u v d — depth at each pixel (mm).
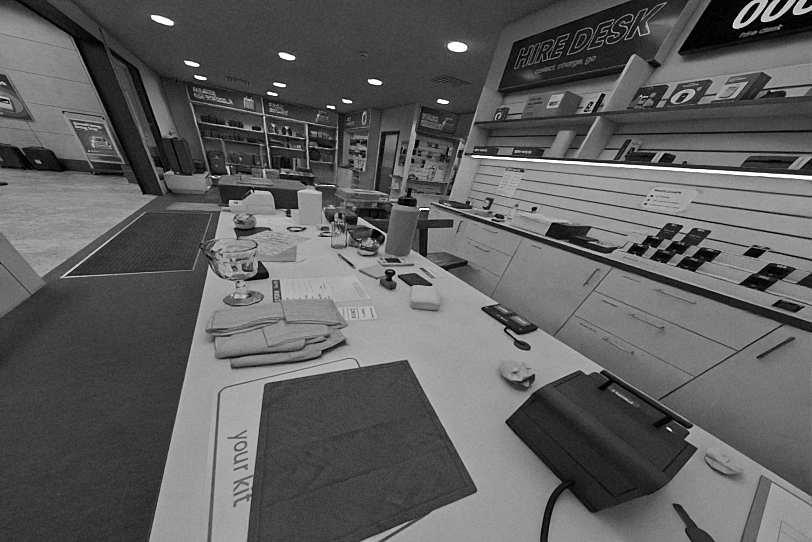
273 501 241
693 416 1201
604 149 1684
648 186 1523
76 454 894
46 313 1510
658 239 1328
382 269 774
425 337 506
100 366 1228
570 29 1662
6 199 3329
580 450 264
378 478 269
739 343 1046
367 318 540
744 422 1069
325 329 466
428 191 6810
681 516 272
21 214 2911
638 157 1395
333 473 268
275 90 5832
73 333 1396
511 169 2277
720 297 1063
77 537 717
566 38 1689
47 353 1258
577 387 305
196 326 451
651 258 1292
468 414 357
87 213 3229
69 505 774
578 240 1585
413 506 252
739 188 1244
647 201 1537
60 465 860
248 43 3294
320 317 491
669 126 1409
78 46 3362
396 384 388
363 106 6260
